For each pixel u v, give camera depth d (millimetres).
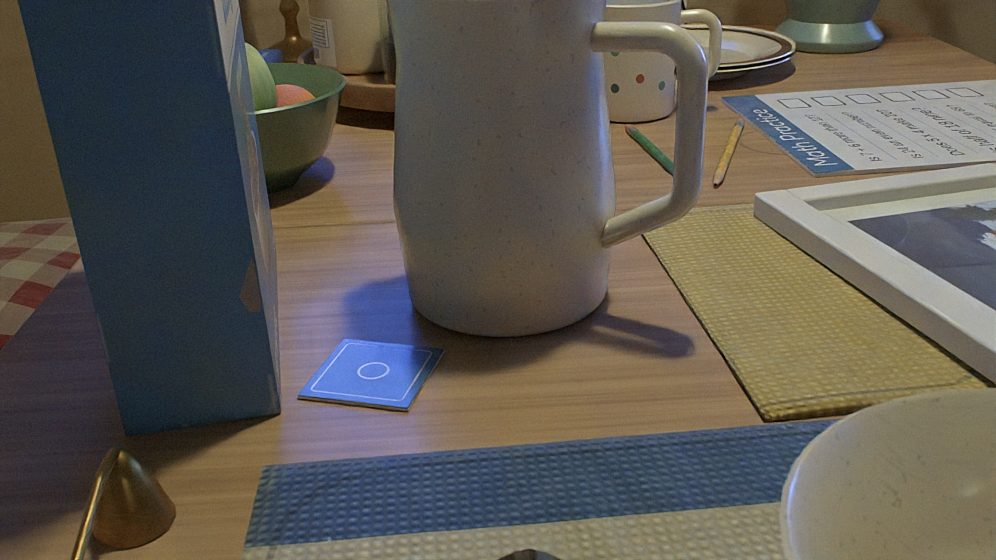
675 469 378
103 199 373
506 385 446
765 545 338
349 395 439
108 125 362
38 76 349
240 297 404
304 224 640
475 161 443
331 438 412
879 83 916
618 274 551
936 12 1280
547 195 451
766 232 589
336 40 881
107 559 348
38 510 375
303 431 418
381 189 696
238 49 480
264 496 372
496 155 441
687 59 426
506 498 365
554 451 392
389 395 437
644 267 558
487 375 455
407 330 498
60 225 1063
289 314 520
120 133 364
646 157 740
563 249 465
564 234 461
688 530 346
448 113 440
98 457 406
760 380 436
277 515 361
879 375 434
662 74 808
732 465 379
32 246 1011
